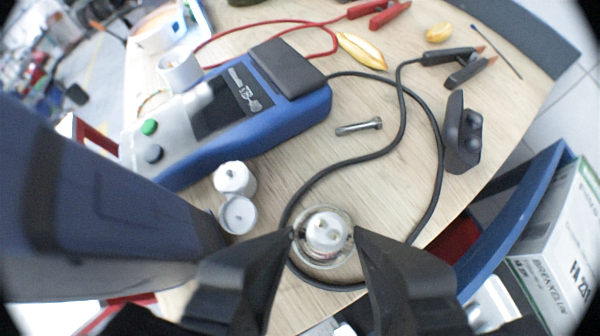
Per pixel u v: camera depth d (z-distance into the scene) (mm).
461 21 262
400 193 154
